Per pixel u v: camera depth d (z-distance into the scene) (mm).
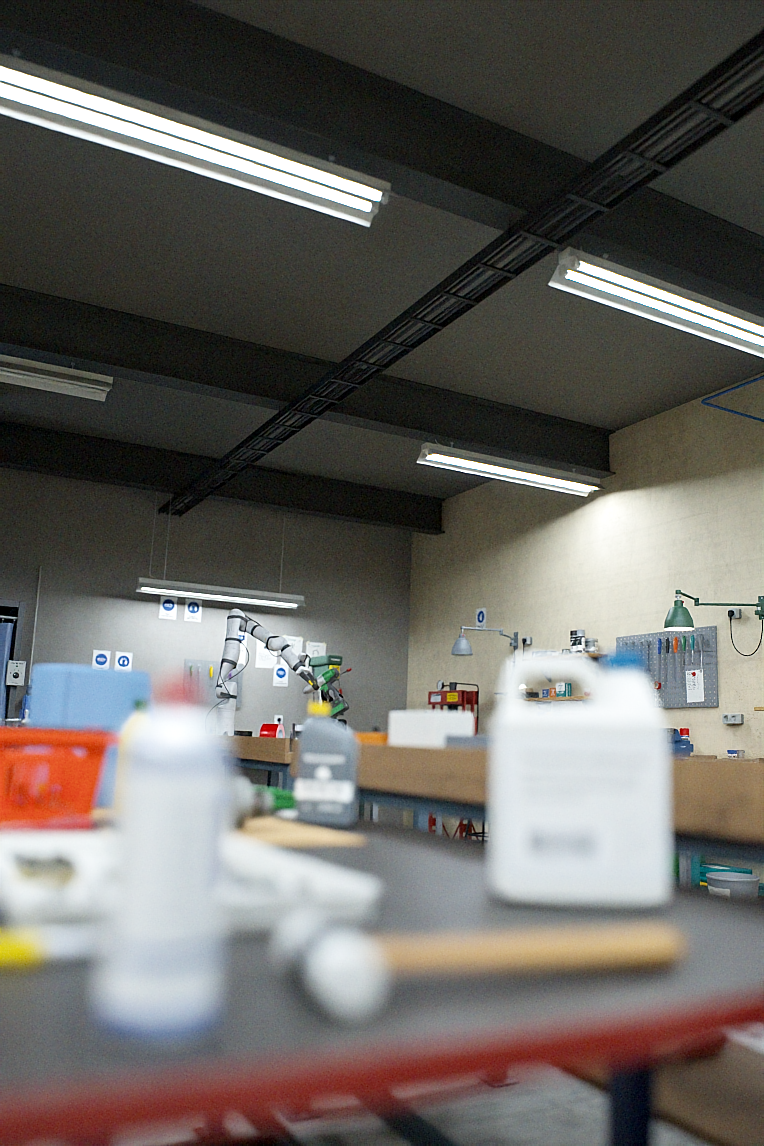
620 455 6975
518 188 3675
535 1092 2494
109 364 5247
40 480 8053
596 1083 1423
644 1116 981
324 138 3175
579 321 5252
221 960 675
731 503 5948
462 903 958
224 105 3017
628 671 1048
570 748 991
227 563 8766
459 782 1735
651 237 4010
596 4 2953
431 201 3533
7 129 3695
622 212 3945
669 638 6264
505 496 8300
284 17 3065
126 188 4099
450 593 8950
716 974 679
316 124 3258
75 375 5194
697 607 6107
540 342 5551
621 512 6891
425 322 4405
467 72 3299
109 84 2926
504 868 983
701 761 1220
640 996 614
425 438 6344
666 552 6424
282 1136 1667
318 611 9144
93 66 2844
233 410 6927
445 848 1452
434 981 639
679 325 4174
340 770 1748
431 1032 525
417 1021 545
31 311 5154
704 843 1235
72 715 1935
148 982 500
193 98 2986
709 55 3151
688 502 6291
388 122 3413
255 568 8894
